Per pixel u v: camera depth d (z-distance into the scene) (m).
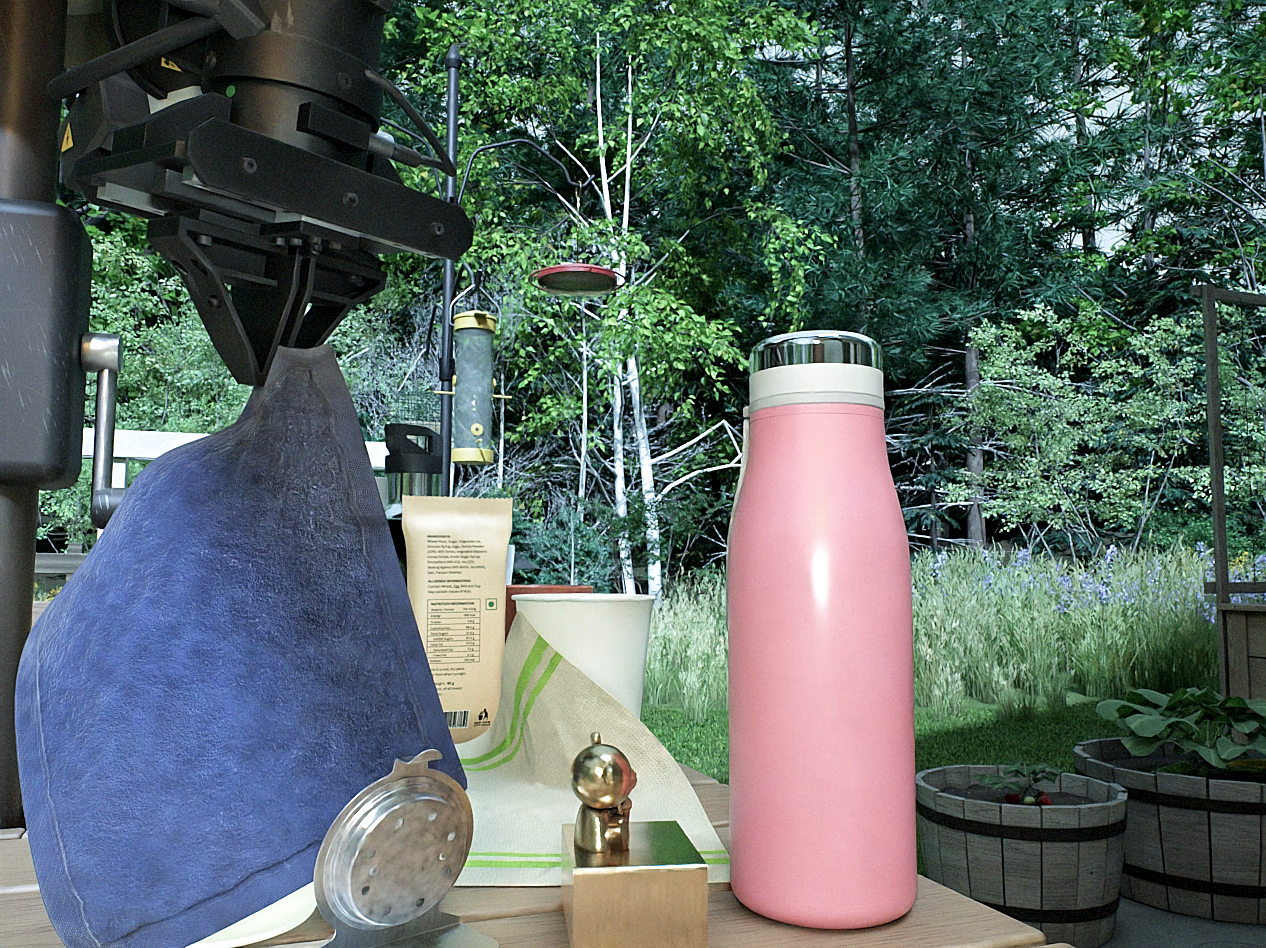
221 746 0.325
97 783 0.317
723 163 15.603
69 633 0.334
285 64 0.333
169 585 0.331
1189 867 2.438
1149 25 25.941
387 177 0.384
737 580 0.379
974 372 22.270
